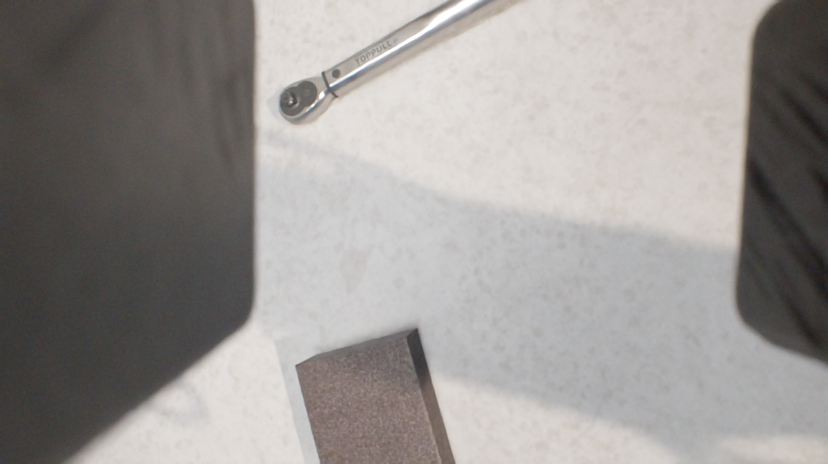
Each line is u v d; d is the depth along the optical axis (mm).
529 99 238
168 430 287
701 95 217
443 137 249
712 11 217
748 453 206
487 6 230
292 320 267
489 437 236
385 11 260
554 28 236
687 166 218
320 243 265
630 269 222
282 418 267
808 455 200
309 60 271
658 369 218
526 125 238
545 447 229
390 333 252
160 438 288
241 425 273
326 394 231
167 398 288
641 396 219
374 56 243
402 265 252
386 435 223
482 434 237
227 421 276
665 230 219
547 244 233
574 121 232
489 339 238
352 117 263
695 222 216
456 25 236
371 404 225
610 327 224
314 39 271
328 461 230
